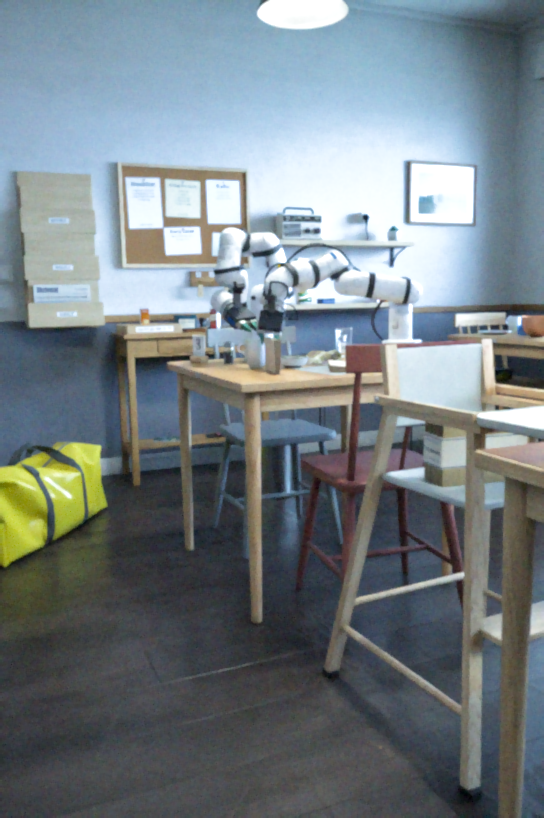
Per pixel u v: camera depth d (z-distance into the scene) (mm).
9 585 2519
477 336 3989
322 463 2280
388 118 4494
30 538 2798
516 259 4974
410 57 4498
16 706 1765
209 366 2543
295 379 2096
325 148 4354
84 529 3119
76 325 3753
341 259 2434
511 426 1321
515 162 4913
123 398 3992
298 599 2357
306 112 4276
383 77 4444
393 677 1866
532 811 1375
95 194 3867
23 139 3694
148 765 1532
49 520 2874
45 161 3748
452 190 4733
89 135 3817
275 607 2300
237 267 2478
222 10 4005
